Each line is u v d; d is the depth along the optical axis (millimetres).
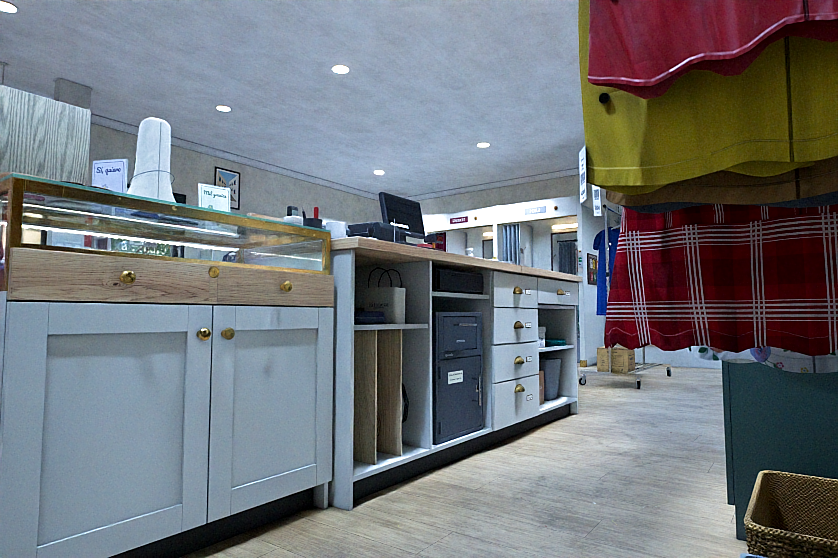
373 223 2293
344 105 5779
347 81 5190
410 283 2260
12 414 1084
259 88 5347
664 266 773
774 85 567
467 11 4003
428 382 2176
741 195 625
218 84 5255
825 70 537
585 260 7027
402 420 2101
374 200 10018
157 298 1337
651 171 628
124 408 1269
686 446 2640
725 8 532
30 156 1462
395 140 6925
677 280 750
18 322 1099
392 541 1525
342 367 1822
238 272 1532
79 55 4671
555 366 3465
